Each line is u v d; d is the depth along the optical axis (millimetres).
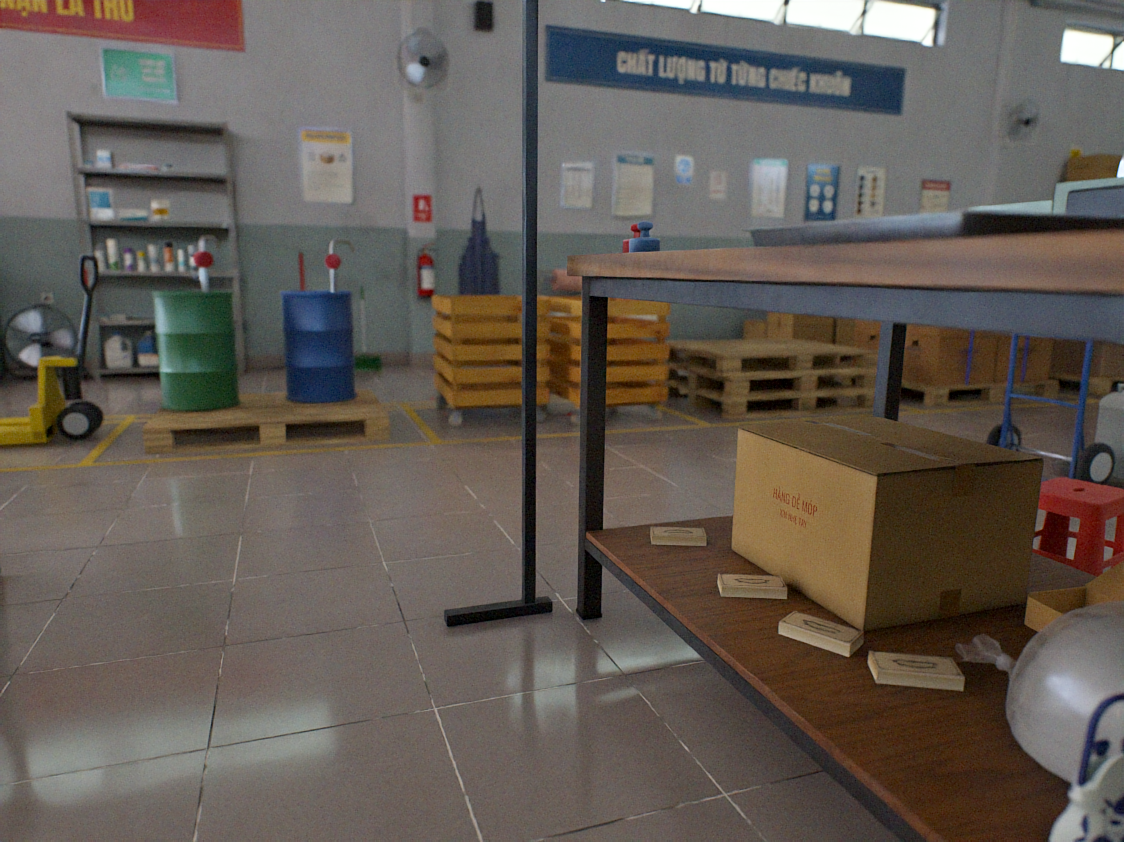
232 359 4233
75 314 6335
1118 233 639
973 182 9161
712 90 7838
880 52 8417
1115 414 3320
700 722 1548
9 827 1237
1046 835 906
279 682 1679
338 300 4356
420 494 3093
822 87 8251
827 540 1495
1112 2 9368
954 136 8948
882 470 1382
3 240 6080
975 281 773
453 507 2929
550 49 7223
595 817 1275
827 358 5452
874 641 1381
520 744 1469
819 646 1356
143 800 1303
